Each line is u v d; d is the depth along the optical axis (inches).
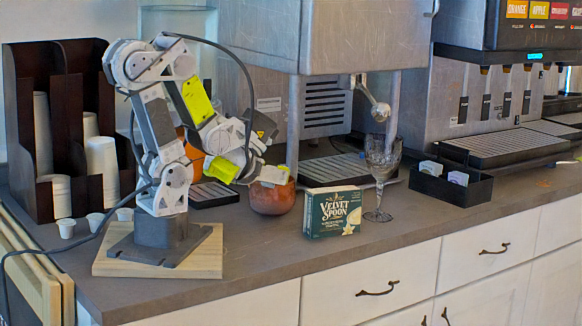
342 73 58.64
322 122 72.20
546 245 70.48
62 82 54.99
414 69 63.80
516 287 68.98
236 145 48.57
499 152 67.21
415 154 70.94
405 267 57.42
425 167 63.79
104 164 55.61
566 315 77.80
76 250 48.62
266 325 49.94
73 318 44.17
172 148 45.87
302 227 54.92
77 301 43.91
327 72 57.57
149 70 43.21
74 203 53.99
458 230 58.50
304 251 50.45
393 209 59.69
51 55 57.41
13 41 59.58
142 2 65.99
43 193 52.23
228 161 49.25
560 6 65.67
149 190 48.74
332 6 56.13
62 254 47.82
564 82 97.81
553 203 69.18
